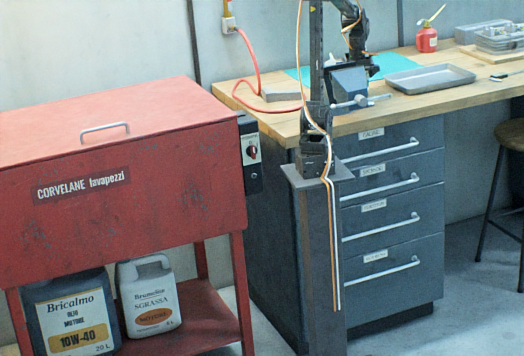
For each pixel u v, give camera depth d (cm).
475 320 326.6
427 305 331.5
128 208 260.3
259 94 311.3
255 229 326.0
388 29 355.1
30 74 304.1
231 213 274.8
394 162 294.2
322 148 245.1
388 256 307.1
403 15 355.6
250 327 295.1
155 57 320.5
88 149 249.0
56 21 301.3
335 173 249.1
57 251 255.9
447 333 320.5
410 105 290.1
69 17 302.7
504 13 375.4
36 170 244.9
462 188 399.2
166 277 295.1
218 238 357.3
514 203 409.5
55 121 273.1
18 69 301.8
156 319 298.5
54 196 249.7
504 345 309.3
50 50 304.0
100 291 280.2
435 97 295.8
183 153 261.3
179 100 281.6
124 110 277.0
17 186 244.3
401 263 310.6
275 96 304.1
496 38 329.5
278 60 340.5
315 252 256.6
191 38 321.9
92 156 250.3
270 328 334.8
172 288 297.9
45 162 245.2
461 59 336.2
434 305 339.4
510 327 319.6
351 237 292.7
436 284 320.8
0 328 332.6
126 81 319.3
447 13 363.7
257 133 269.5
